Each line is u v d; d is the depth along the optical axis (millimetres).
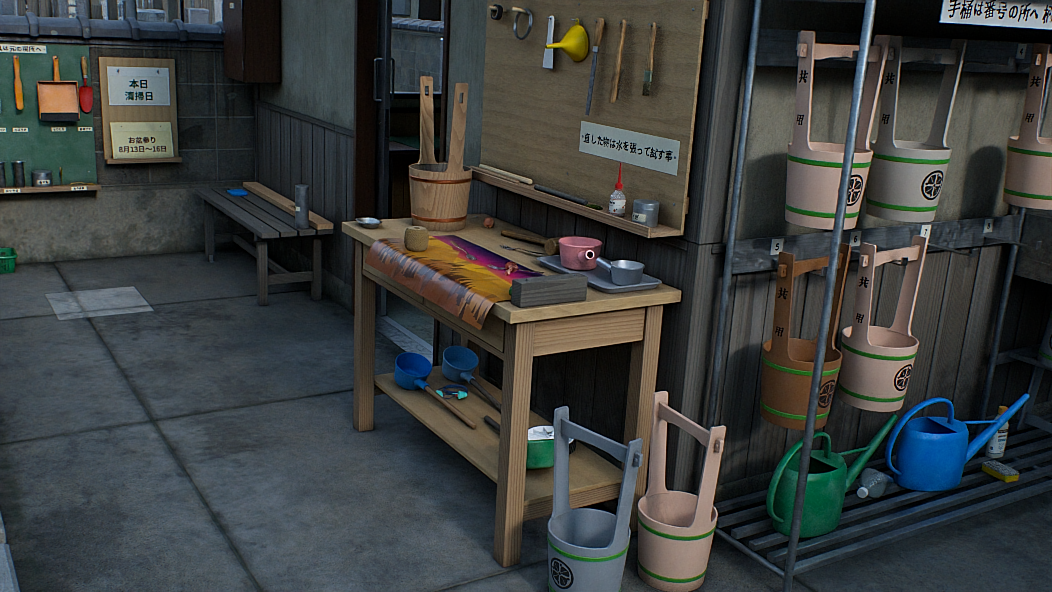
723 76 2816
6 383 4118
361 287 3692
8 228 5790
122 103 5915
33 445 3582
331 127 5278
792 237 3073
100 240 6069
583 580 2718
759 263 3027
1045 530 3399
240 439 3726
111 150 5953
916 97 3281
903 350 3079
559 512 2858
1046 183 3314
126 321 4966
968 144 3486
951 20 2603
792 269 2827
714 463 2769
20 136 5684
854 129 2527
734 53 2815
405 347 4817
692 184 2934
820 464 3193
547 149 3510
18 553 2903
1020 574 3110
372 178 5113
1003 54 3378
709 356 3088
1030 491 3452
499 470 2932
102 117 5881
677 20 2878
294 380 4329
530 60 3548
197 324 4983
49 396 4014
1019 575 3104
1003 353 3847
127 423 3807
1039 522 3452
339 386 4291
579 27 3244
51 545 2954
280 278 5362
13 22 5503
